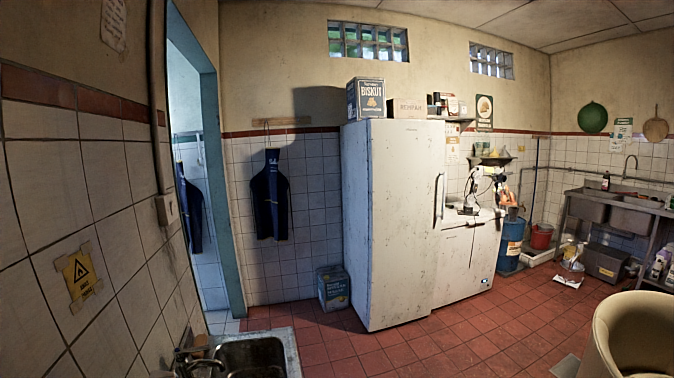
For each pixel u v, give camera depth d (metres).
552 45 2.140
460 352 1.420
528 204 2.758
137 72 0.521
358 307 1.902
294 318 1.978
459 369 1.286
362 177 1.610
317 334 1.774
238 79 1.779
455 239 1.778
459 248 1.807
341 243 2.224
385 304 1.677
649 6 0.943
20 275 0.191
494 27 2.013
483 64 2.311
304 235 2.133
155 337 0.495
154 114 0.602
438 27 2.040
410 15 1.961
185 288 0.755
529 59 2.363
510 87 2.357
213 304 2.070
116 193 0.432
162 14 0.642
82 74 0.320
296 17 1.773
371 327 1.694
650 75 1.339
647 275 1.329
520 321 1.567
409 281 1.685
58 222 0.268
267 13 1.719
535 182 2.641
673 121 1.211
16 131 0.198
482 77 2.246
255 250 2.063
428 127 1.489
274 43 1.781
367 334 1.734
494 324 1.608
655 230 1.235
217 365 0.522
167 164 0.722
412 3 1.767
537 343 1.313
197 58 1.284
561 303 1.627
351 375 1.371
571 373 0.999
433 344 1.541
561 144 2.517
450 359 1.380
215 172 1.723
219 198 1.763
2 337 0.148
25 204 0.212
